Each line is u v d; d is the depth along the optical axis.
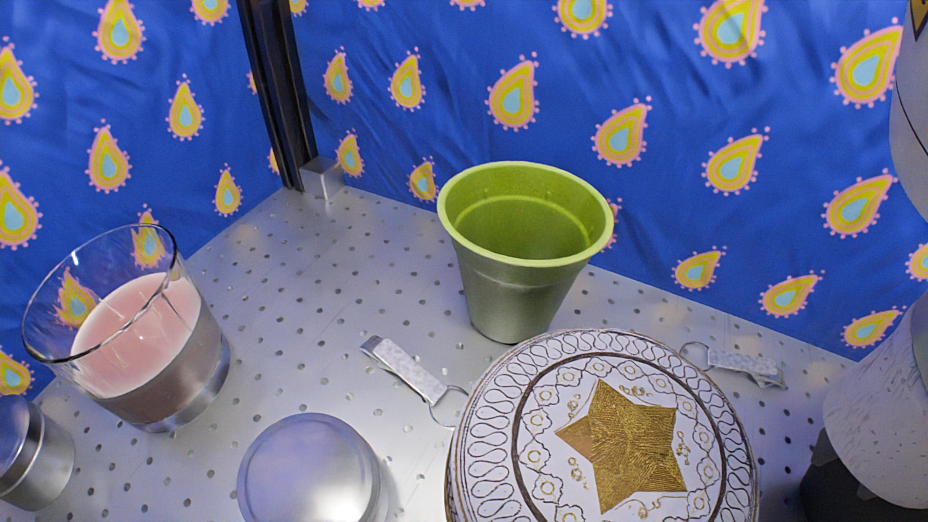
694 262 0.317
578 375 0.196
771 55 0.193
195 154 0.337
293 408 0.258
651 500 0.146
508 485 0.157
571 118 0.291
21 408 0.172
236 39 0.327
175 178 0.325
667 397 0.184
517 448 0.168
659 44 0.226
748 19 0.188
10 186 0.183
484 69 0.297
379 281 0.352
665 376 0.196
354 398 0.267
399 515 0.220
